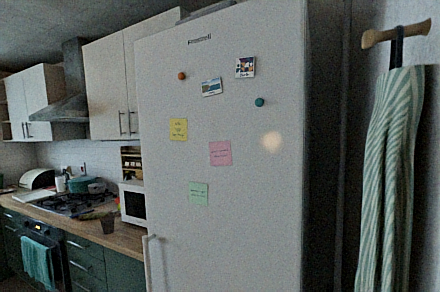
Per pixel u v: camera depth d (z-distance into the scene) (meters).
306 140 0.671
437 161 0.238
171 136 0.722
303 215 0.617
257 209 0.601
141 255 0.977
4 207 1.949
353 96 0.814
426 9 0.272
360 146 0.659
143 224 1.224
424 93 0.270
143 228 1.236
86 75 1.503
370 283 0.306
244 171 0.607
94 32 1.595
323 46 1.039
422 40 0.280
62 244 1.424
